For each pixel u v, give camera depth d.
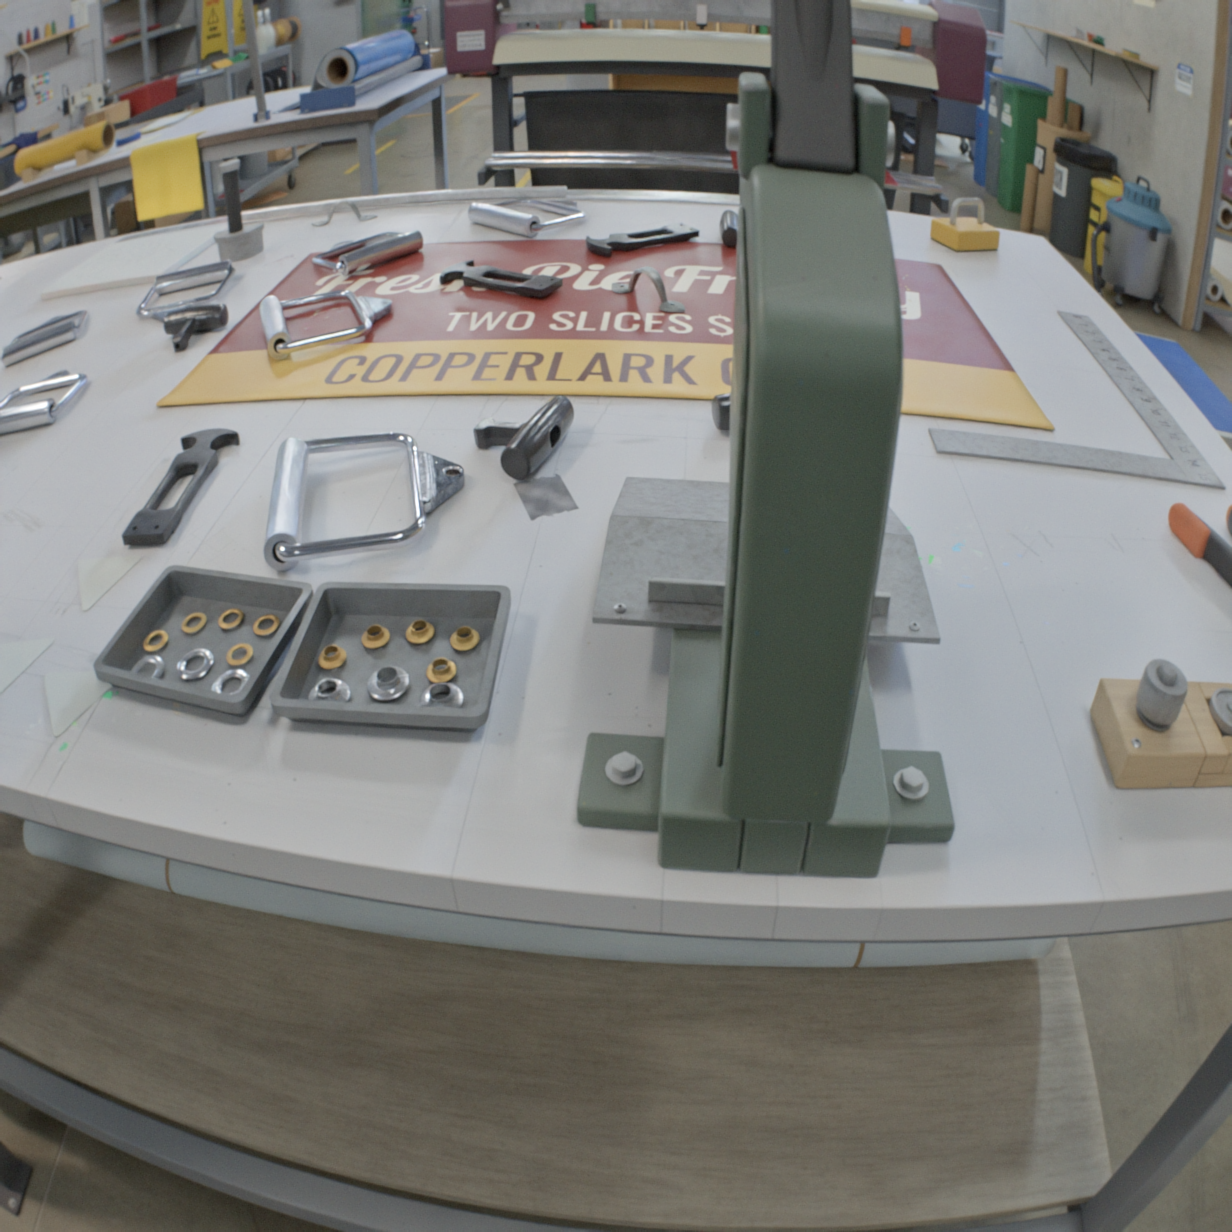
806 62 0.322
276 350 0.875
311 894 1.058
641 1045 0.991
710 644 0.491
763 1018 1.015
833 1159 0.874
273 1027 0.979
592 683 0.521
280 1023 0.984
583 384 0.811
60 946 1.018
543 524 0.643
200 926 1.078
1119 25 4.019
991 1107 0.901
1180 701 0.434
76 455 0.755
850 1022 1.005
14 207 2.550
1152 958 1.312
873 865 0.411
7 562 0.618
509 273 1.031
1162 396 0.867
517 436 0.680
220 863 0.439
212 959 1.041
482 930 1.046
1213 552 0.610
